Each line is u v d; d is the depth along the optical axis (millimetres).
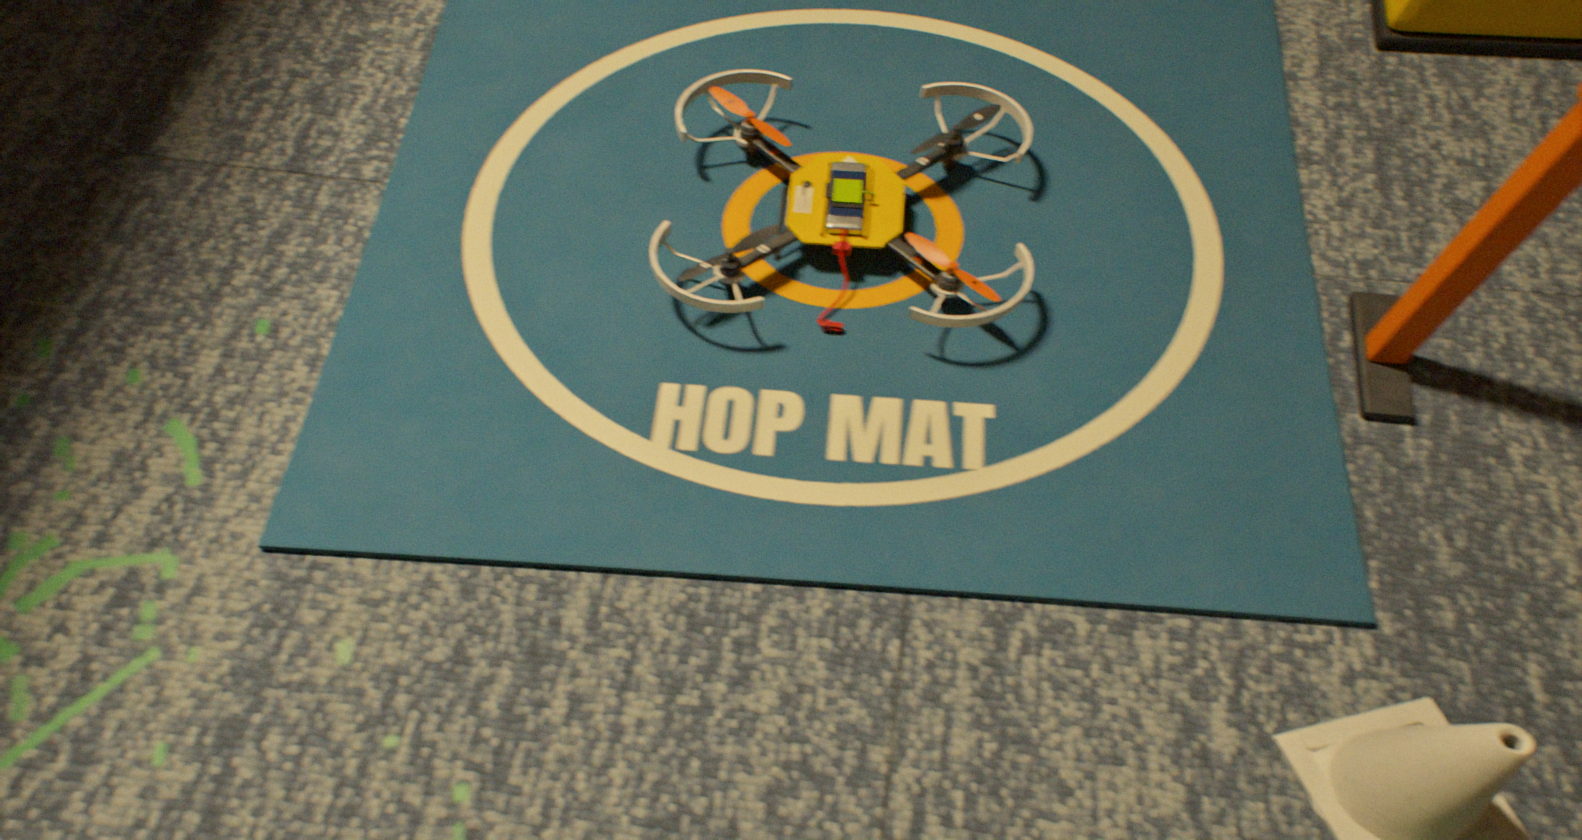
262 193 741
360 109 780
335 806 553
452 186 741
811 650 595
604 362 676
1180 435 660
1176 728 580
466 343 680
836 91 792
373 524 620
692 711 578
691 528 623
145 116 770
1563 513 647
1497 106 803
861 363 680
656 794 558
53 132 760
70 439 648
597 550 615
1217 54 817
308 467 636
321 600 604
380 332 683
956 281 679
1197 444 657
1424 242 742
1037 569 615
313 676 584
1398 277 728
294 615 599
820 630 601
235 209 734
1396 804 535
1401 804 533
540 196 739
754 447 649
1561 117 798
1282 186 756
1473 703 591
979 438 655
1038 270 718
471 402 660
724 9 830
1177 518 633
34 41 800
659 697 581
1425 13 802
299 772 560
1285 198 751
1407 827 541
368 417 653
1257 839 555
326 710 575
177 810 551
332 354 674
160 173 746
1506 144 785
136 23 812
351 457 640
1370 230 747
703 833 549
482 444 646
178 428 653
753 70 746
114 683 580
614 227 728
